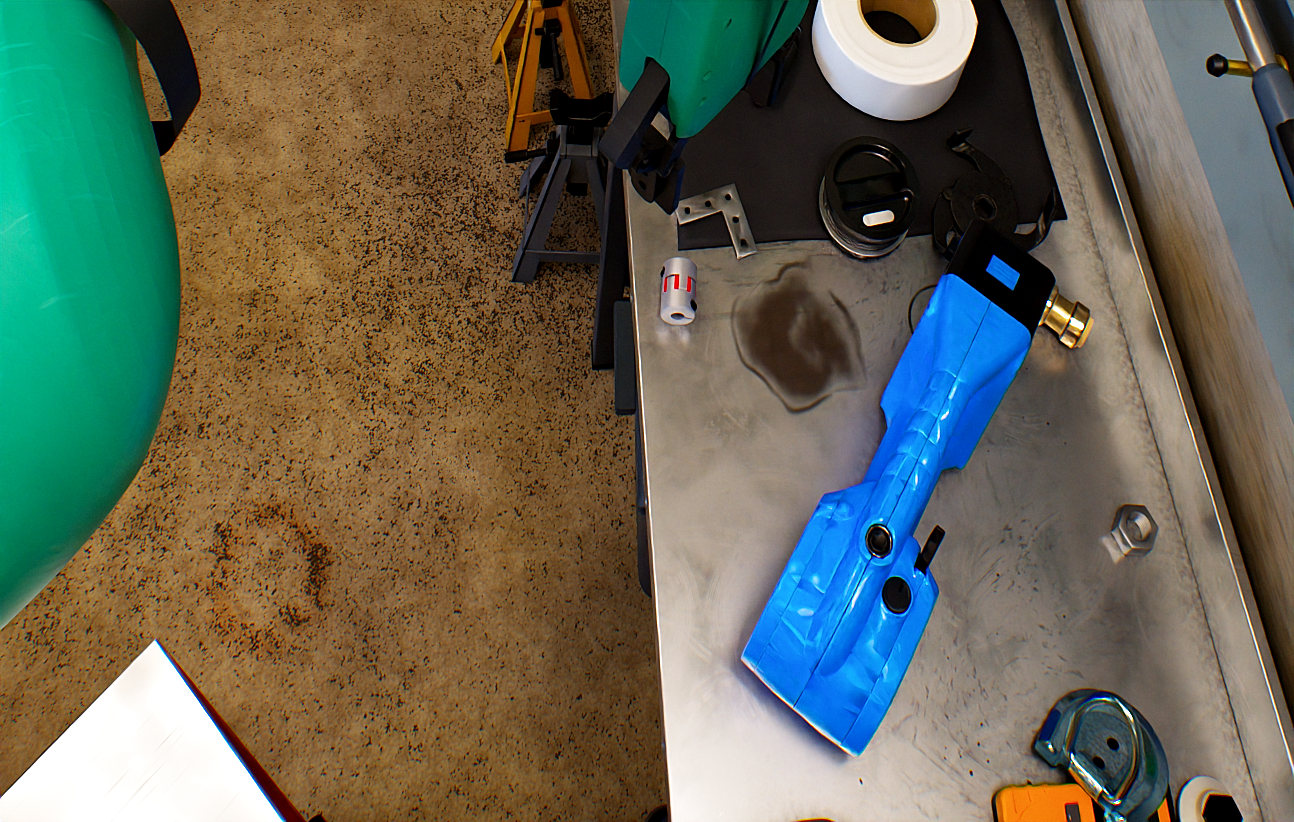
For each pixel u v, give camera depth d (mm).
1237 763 908
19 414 235
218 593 1665
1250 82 882
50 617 1620
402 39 2181
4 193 241
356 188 2015
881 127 1168
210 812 843
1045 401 1043
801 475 981
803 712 837
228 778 856
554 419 1854
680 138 582
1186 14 963
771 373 1022
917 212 1067
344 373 1850
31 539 246
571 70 2034
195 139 2024
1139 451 1031
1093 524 992
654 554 934
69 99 262
